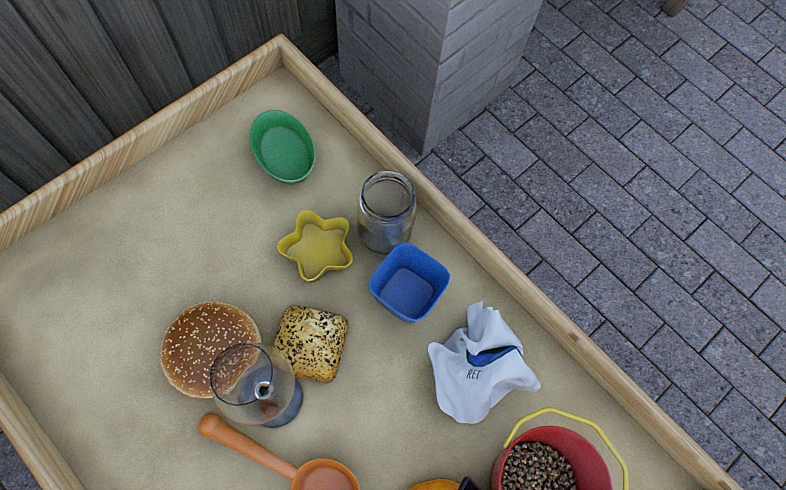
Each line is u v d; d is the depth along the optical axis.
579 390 0.788
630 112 1.612
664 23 1.731
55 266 0.774
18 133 1.078
